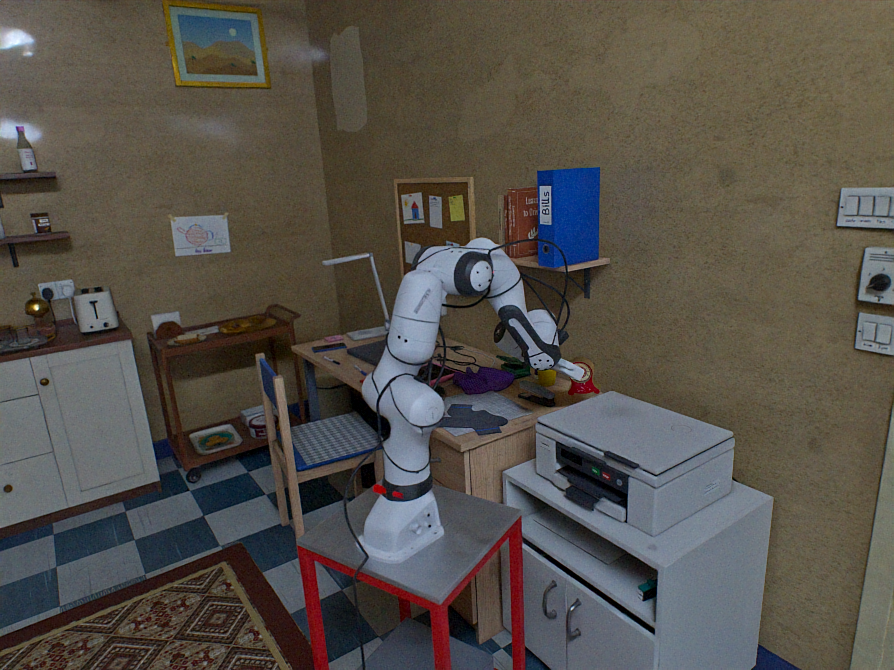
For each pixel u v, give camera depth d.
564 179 1.795
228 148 3.350
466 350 2.651
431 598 1.240
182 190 3.260
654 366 1.908
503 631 2.048
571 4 1.890
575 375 1.747
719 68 1.545
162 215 3.228
